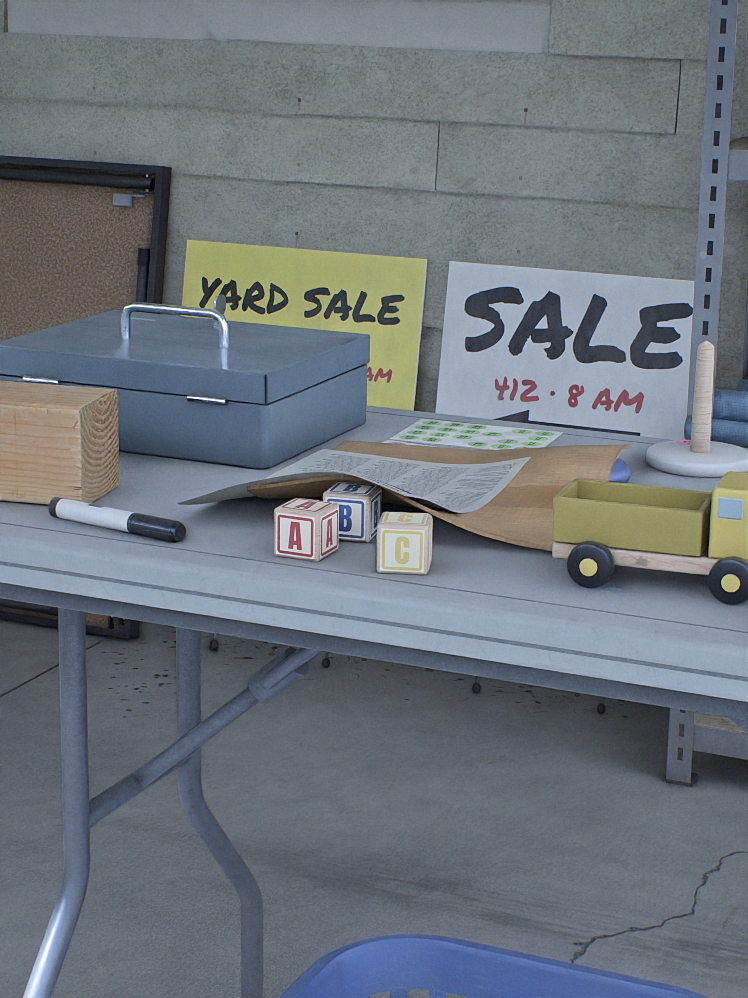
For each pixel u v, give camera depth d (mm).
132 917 2675
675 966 2572
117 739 3272
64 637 1918
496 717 3396
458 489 1847
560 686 1563
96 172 3708
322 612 1587
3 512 1766
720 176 2896
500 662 1579
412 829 2958
